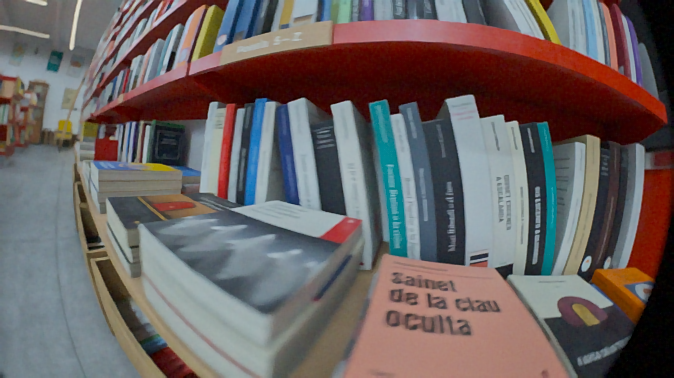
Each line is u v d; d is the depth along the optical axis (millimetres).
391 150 269
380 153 276
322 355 121
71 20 2315
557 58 98
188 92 647
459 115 226
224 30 377
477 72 249
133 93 594
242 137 395
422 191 247
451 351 73
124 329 171
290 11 325
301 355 113
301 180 331
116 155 675
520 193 177
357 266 248
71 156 2779
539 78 174
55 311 220
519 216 175
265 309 80
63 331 184
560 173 163
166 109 879
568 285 78
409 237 250
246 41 300
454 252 218
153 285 128
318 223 229
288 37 261
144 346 226
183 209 271
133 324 267
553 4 117
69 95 3828
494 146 201
